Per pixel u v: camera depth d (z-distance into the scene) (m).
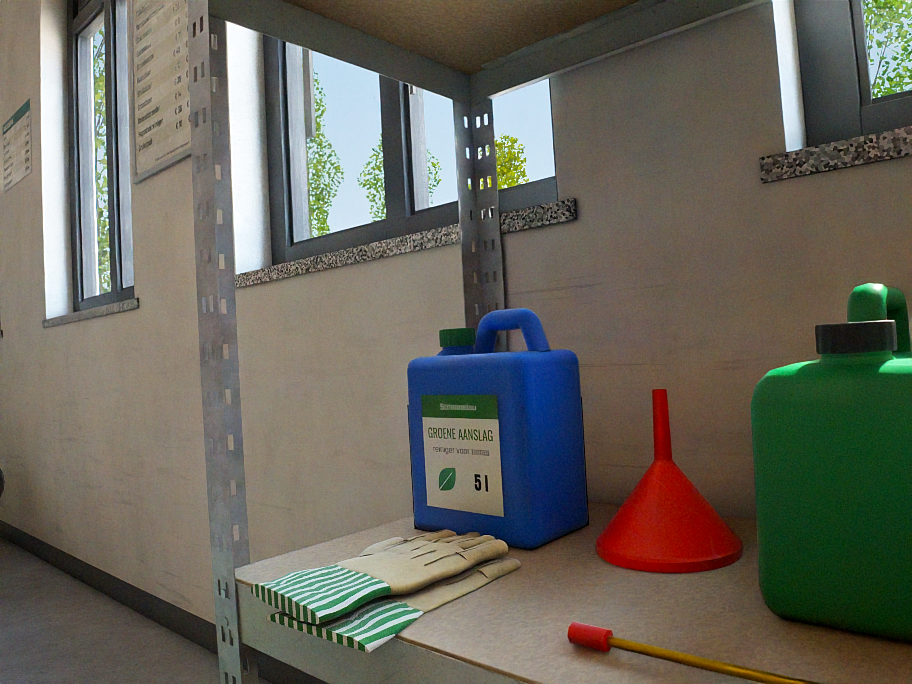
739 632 0.494
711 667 0.421
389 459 1.243
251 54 1.643
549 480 0.751
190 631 1.790
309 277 1.391
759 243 0.801
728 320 0.828
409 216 1.337
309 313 1.394
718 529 0.666
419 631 0.535
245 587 0.676
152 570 1.935
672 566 0.635
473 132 1.082
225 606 0.698
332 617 0.532
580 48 0.944
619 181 0.922
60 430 2.430
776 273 0.789
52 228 2.538
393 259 1.223
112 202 2.308
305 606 0.537
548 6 0.867
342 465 1.334
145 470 1.944
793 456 0.483
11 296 2.812
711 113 0.835
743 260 0.814
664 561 0.638
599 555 0.700
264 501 1.525
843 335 0.476
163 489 1.868
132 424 1.996
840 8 0.820
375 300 1.258
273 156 1.645
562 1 0.856
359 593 0.563
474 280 1.098
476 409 0.766
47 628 1.905
